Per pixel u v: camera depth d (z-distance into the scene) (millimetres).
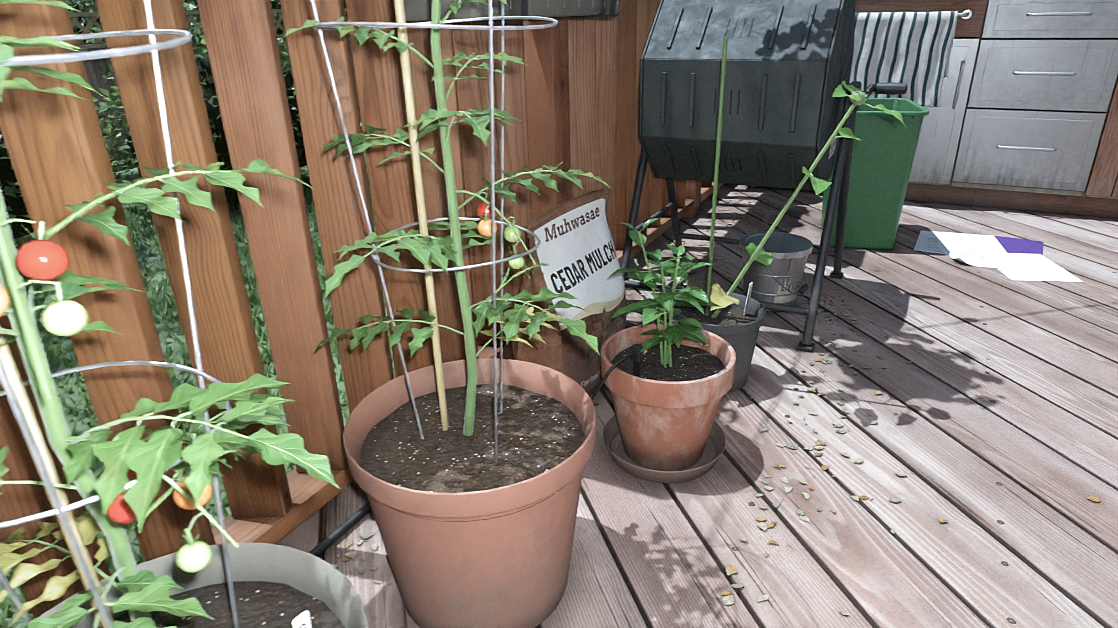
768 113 1743
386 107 1259
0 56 318
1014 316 2036
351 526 1243
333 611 737
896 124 2399
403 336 1442
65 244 830
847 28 1819
